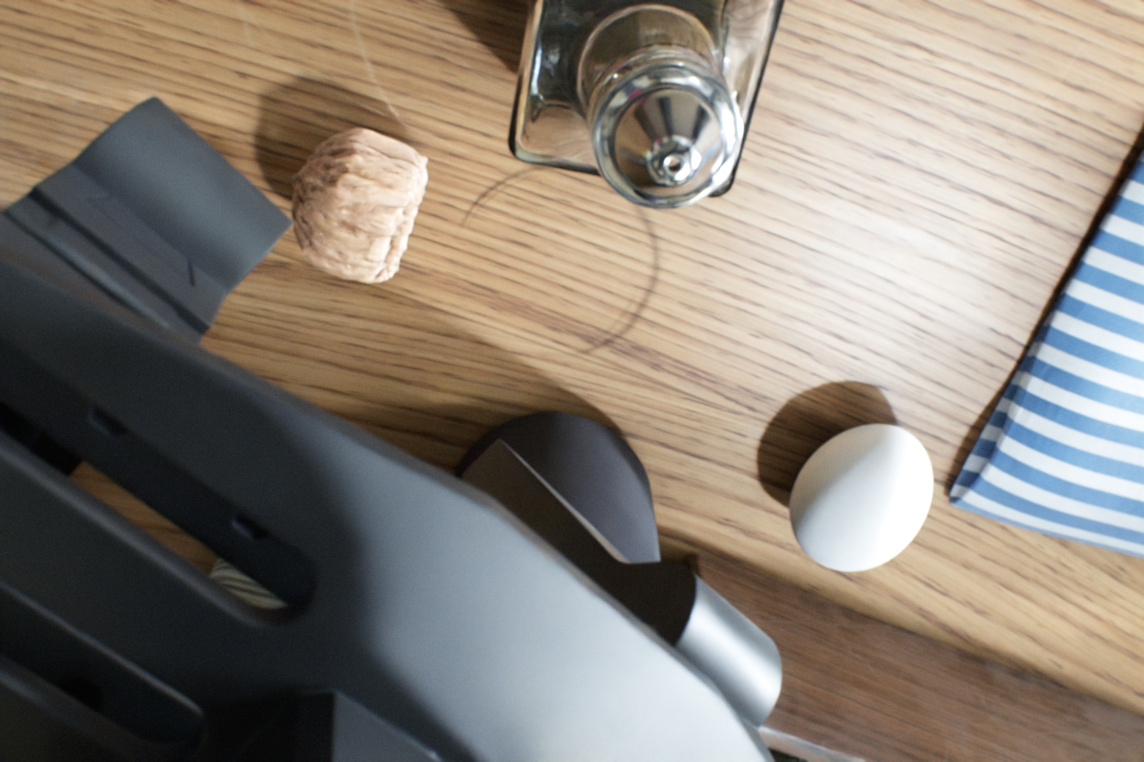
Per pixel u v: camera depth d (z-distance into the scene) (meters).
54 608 0.077
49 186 0.094
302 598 0.083
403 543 0.080
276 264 0.354
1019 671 0.442
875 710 0.373
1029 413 0.370
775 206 0.345
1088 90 0.328
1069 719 0.425
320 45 0.321
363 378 0.375
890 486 0.350
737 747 0.093
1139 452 0.376
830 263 0.355
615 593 0.151
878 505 0.351
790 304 0.362
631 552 0.316
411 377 0.375
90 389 0.072
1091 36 0.320
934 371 0.374
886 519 0.352
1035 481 0.375
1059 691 0.440
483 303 0.361
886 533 0.354
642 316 0.364
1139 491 0.379
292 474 0.076
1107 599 0.423
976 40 0.320
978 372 0.375
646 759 0.092
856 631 0.412
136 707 0.098
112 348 0.071
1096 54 0.322
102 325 0.070
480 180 0.341
